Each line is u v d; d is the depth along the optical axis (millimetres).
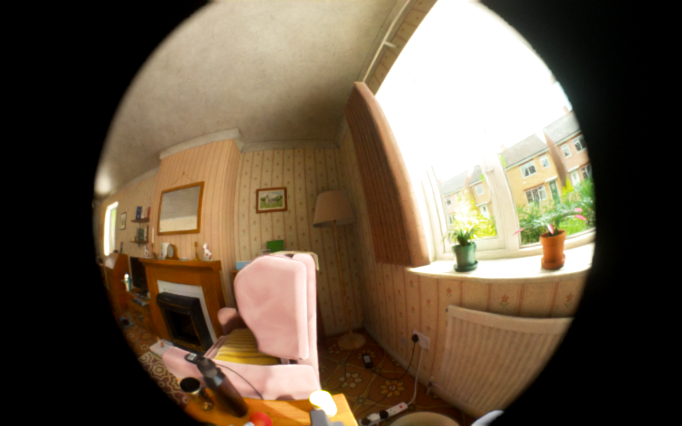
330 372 745
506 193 357
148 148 561
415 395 373
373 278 1198
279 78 784
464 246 472
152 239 620
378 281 1112
